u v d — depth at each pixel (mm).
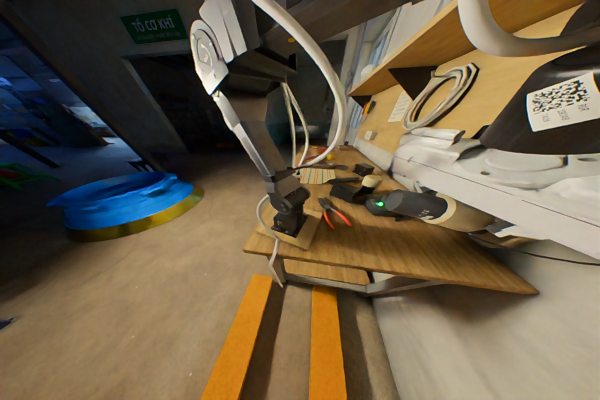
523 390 225
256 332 561
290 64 161
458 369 314
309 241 302
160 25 1981
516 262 249
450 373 329
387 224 360
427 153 139
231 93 167
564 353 195
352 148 1191
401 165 183
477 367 283
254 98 191
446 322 350
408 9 704
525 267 238
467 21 60
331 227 342
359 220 375
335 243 306
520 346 233
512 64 275
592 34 55
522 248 244
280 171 243
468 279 236
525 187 89
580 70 53
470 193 127
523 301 236
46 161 2681
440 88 436
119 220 1101
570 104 58
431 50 351
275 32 105
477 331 289
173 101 4802
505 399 242
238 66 136
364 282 674
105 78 2651
